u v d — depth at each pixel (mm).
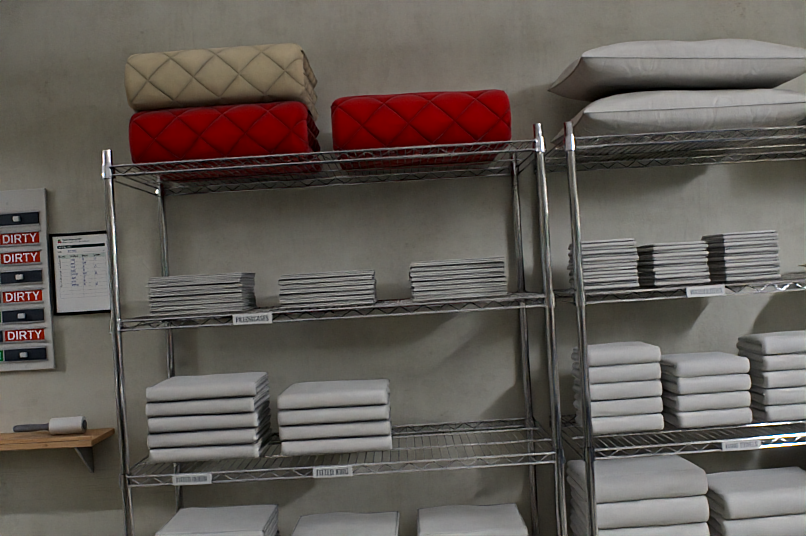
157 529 2297
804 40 2322
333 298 1972
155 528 2297
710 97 1889
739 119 1891
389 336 2307
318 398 1949
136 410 2302
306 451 1942
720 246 2010
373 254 2310
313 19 2320
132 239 2310
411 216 2312
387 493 2300
